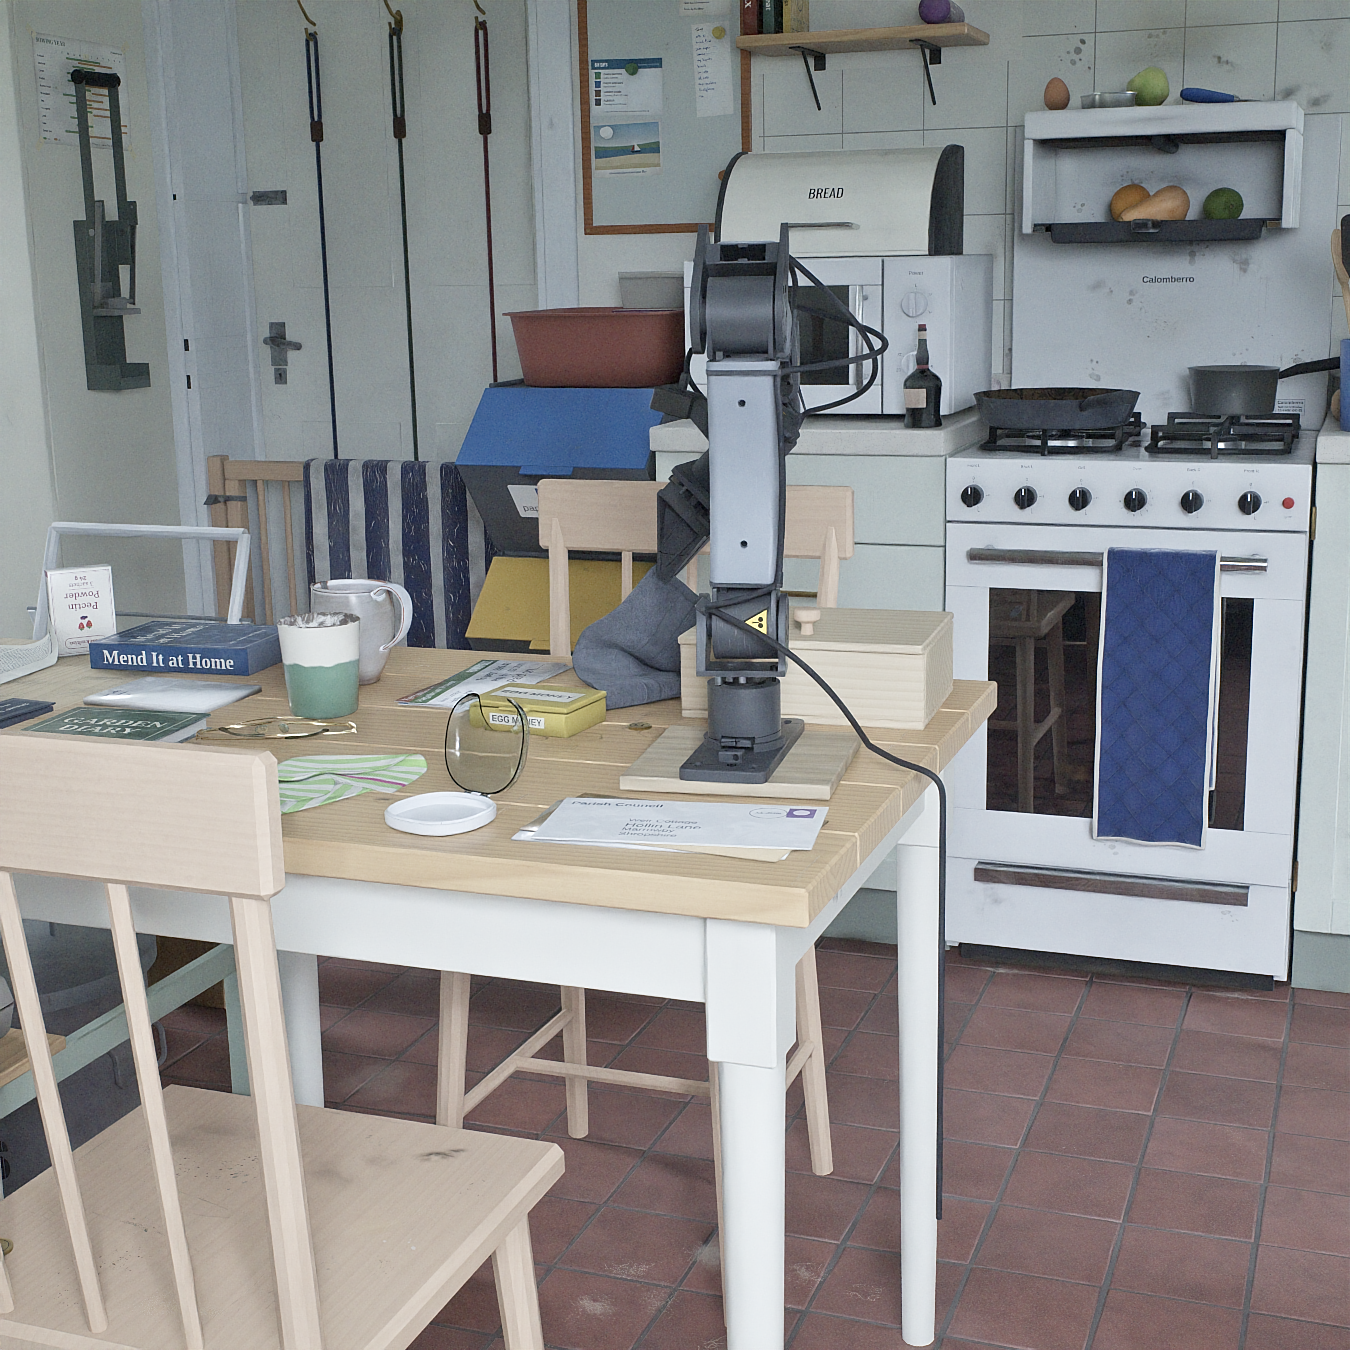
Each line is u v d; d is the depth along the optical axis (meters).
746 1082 1.458
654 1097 2.745
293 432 4.406
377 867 1.487
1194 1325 2.138
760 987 1.434
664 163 3.711
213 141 4.196
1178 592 2.861
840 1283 2.241
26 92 3.704
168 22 4.031
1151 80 3.182
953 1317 2.164
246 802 1.131
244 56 4.250
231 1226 1.489
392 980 3.208
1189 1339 2.111
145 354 4.103
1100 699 2.928
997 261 3.532
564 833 1.493
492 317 4.145
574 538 2.461
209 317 4.219
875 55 3.538
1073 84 3.421
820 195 3.197
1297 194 3.162
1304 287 3.279
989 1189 2.457
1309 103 3.293
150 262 4.101
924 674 1.794
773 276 1.595
